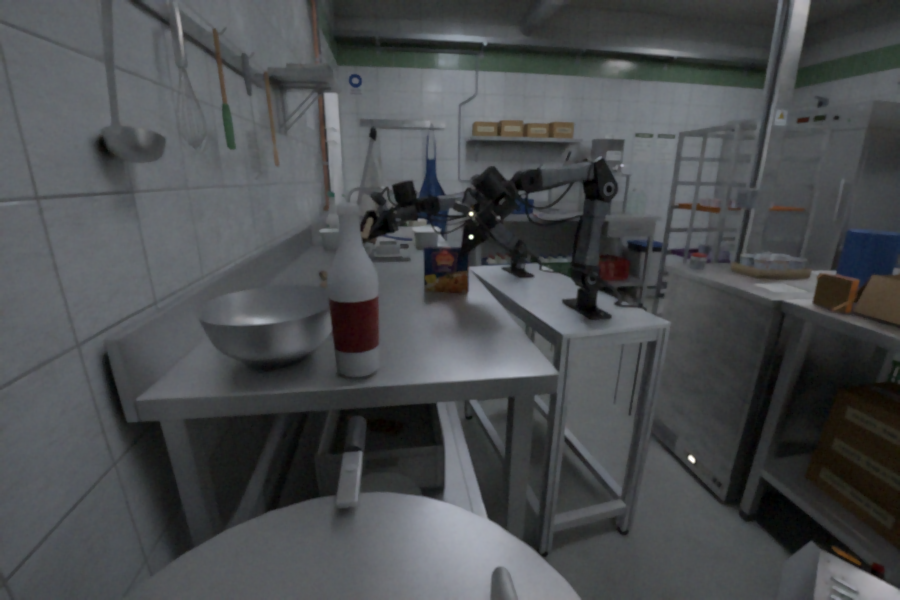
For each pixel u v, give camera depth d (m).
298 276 1.349
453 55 3.619
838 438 1.208
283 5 1.688
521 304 1.332
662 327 1.165
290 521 0.366
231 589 0.301
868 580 0.884
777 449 1.463
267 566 0.321
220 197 1.020
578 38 3.727
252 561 0.325
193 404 0.605
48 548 0.466
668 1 3.477
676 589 1.208
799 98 4.002
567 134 3.774
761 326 1.312
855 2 3.285
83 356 0.544
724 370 1.475
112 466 0.589
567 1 2.887
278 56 1.598
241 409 0.619
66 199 0.522
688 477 1.683
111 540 0.575
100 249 0.585
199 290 0.814
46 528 0.465
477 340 0.823
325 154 2.470
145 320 0.635
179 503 0.767
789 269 1.555
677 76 3.961
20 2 0.448
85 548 0.524
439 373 0.682
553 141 3.757
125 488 0.615
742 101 4.135
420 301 1.081
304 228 1.823
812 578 0.918
